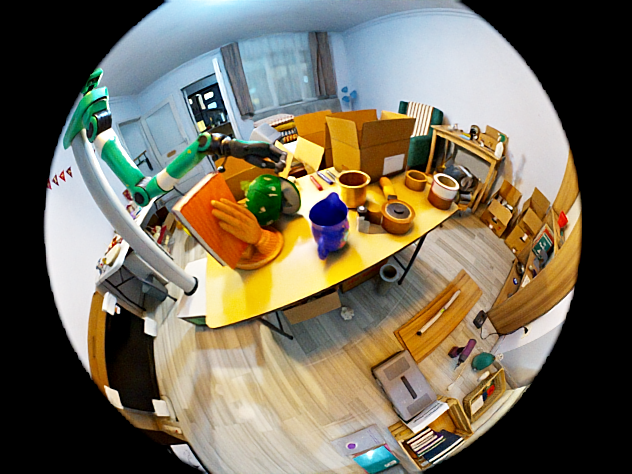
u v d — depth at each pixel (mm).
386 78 1884
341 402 552
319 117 1000
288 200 503
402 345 718
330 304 857
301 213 575
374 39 1415
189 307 788
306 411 528
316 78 2371
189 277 860
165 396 414
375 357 720
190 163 417
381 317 888
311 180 725
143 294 1155
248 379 689
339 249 445
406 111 1776
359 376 656
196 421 337
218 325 328
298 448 304
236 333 928
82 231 406
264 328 948
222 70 1770
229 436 314
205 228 289
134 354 462
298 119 960
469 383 343
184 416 332
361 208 459
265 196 429
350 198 518
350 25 1342
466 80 768
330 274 397
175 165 399
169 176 409
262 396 606
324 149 765
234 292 394
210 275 443
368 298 997
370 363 700
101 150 179
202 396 538
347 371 692
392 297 963
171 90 1526
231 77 1817
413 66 1298
